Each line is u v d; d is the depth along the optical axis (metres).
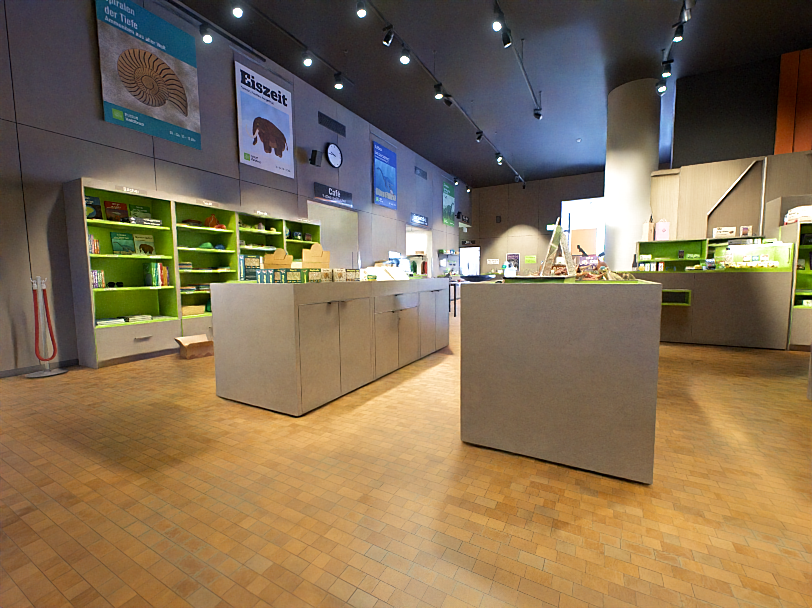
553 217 13.660
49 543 1.261
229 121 5.321
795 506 1.414
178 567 1.151
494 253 14.876
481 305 1.846
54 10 3.611
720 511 1.389
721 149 6.437
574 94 7.210
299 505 1.454
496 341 1.822
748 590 1.045
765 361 3.668
